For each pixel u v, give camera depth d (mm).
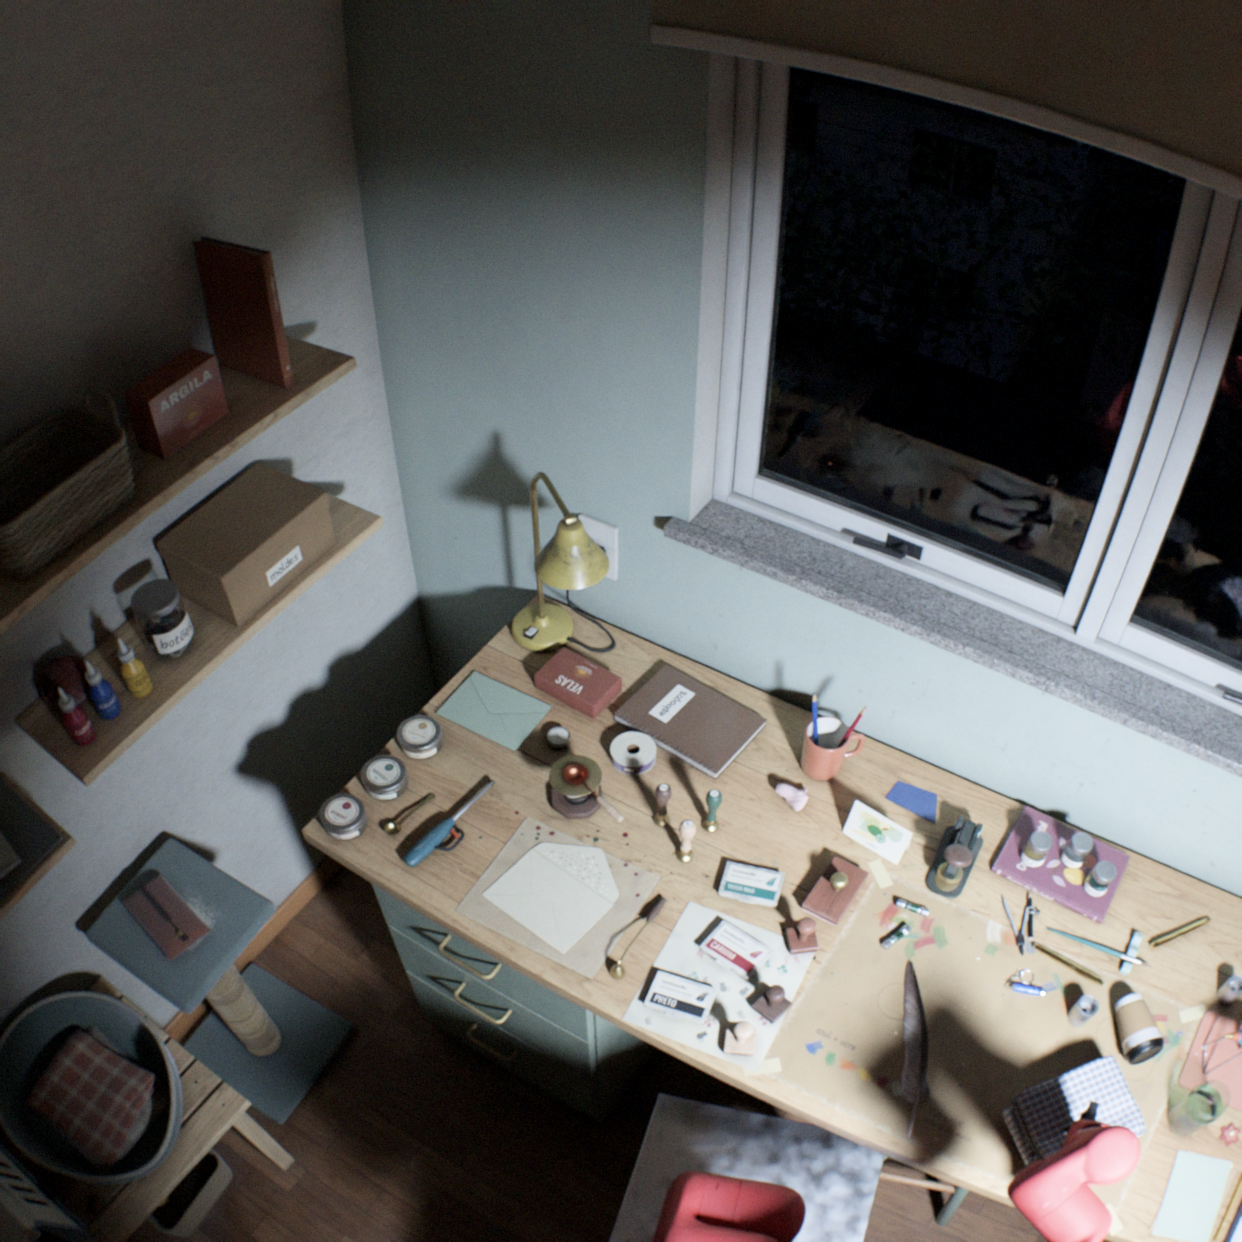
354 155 1615
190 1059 1693
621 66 1270
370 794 1714
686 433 1633
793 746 1799
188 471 1358
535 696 1881
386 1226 1823
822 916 1542
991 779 1728
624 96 1300
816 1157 1443
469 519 2069
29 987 1642
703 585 1826
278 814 2185
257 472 1698
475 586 2199
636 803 1717
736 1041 1394
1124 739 1510
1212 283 1087
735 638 1866
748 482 1750
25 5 956
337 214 1648
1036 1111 1243
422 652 2449
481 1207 1868
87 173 1190
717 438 1705
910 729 1765
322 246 1654
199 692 1831
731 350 1579
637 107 1302
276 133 1448
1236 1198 1131
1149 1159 1213
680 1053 1408
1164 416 1240
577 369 1670
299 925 2348
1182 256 1104
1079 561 1477
